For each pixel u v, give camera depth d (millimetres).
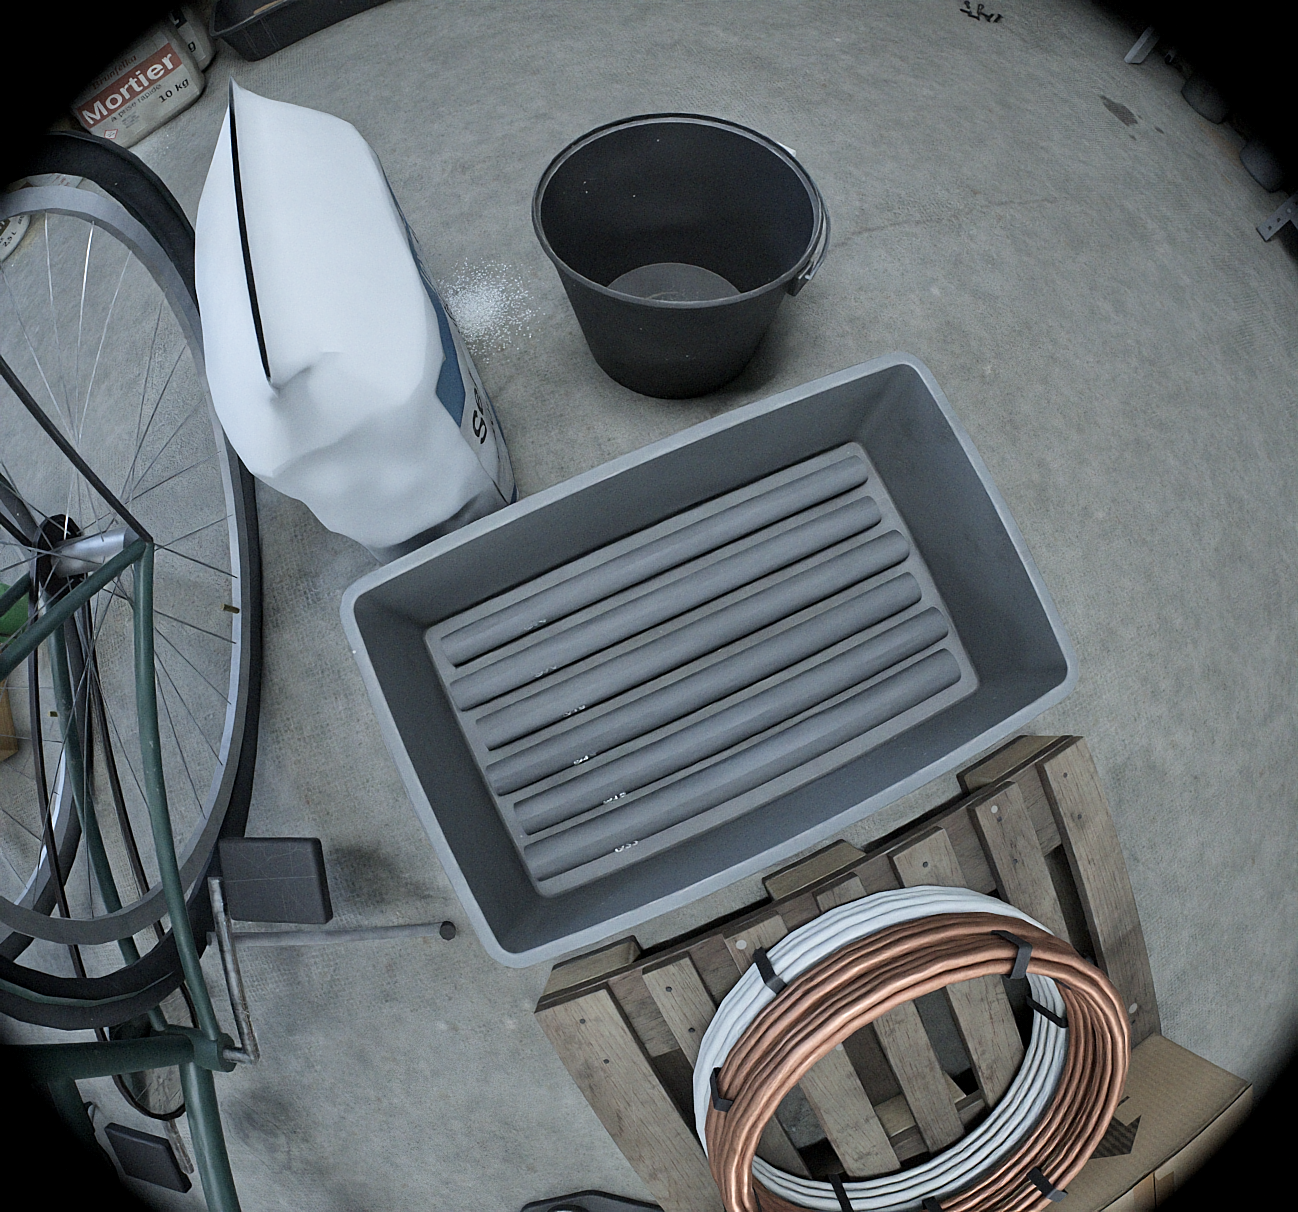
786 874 691
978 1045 555
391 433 426
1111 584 770
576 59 907
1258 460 802
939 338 818
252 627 736
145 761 426
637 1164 539
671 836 727
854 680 719
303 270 350
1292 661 753
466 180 860
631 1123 547
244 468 725
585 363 810
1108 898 575
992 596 650
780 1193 476
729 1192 375
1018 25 967
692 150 635
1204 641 759
